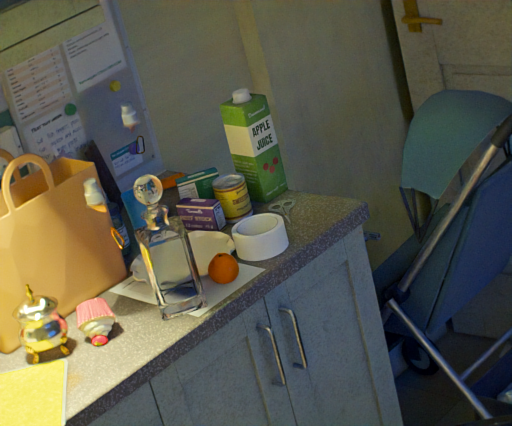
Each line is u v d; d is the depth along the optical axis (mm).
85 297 2321
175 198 2687
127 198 2521
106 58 2679
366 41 3235
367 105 3271
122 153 2748
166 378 2152
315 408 2458
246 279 2263
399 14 3237
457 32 3151
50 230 2242
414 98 3338
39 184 2341
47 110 2585
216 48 2933
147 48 2779
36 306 2121
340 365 2510
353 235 2471
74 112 2623
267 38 2967
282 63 3016
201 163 2948
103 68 2677
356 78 3225
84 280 2314
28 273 2218
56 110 2601
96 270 2332
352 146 3248
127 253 2488
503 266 3015
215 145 2973
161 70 2818
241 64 3000
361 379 2567
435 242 2644
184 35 2854
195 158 2931
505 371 2975
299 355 2401
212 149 2967
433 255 2699
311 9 3065
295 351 2391
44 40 2187
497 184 2594
